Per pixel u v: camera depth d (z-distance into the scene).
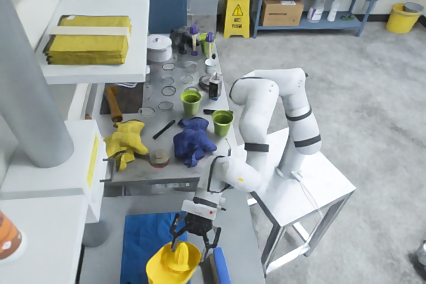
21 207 0.581
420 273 1.910
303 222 2.100
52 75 0.815
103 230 1.015
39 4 0.933
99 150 0.855
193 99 1.427
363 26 3.715
